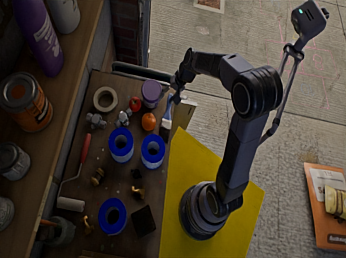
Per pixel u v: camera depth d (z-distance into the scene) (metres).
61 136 0.482
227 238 1.008
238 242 1.008
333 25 2.827
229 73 0.483
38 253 0.785
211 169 1.112
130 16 1.317
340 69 2.574
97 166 0.929
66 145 0.907
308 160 2.104
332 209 1.771
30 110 0.421
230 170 0.574
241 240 1.013
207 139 2.045
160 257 0.946
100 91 1.024
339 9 2.956
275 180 1.991
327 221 1.806
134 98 1.010
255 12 2.724
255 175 1.983
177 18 2.522
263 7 2.775
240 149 0.510
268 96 0.418
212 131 2.080
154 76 1.282
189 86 2.222
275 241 1.806
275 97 0.426
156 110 1.056
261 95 0.413
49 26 0.455
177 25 2.485
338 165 2.128
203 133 2.061
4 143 0.415
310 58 2.573
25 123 0.441
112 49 1.468
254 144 0.514
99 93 1.020
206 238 0.953
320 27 0.638
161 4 2.566
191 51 0.662
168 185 1.057
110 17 1.315
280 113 0.730
